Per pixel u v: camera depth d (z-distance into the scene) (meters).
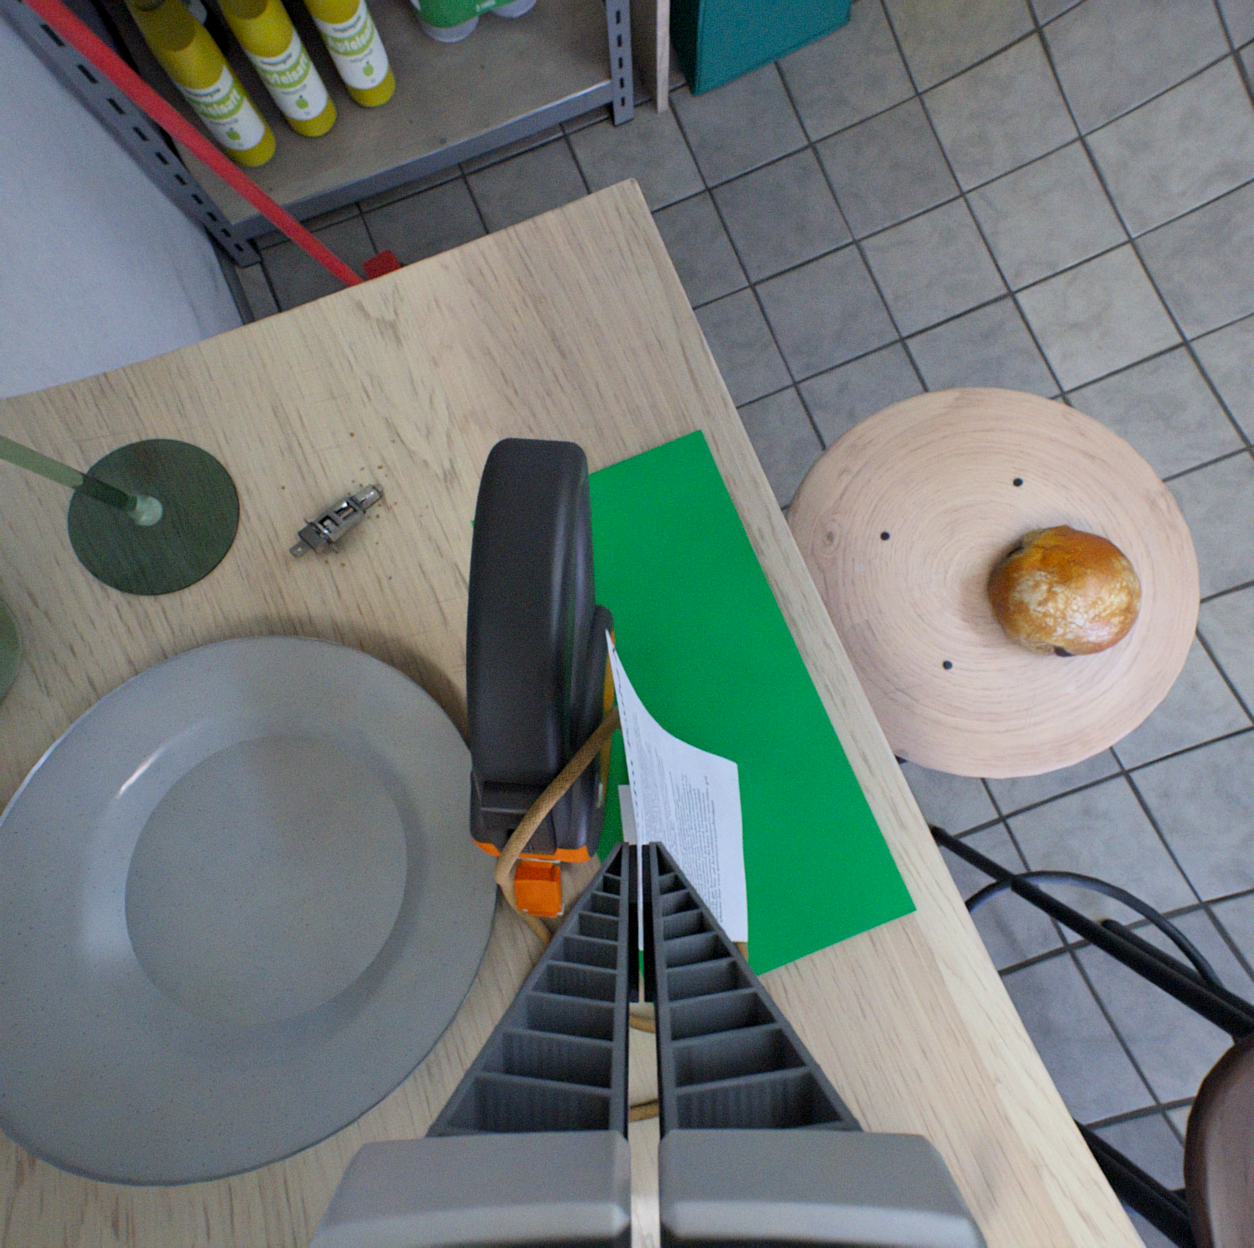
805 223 1.504
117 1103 0.339
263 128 1.410
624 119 1.539
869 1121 0.343
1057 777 1.328
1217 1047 1.264
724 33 1.453
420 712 0.358
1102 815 1.317
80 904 0.356
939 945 0.353
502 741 0.241
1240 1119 0.599
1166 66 1.515
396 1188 0.083
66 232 0.978
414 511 0.394
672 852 0.262
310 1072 0.339
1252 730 1.332
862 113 1.534
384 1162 0.086
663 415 0.397
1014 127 1.515
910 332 1.462
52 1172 0.354
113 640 0.388
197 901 0.362
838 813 0.360
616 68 1.432
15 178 0.941
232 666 0.365
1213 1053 1.263
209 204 1.383
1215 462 1.404
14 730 0.383
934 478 0.675
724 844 0.325
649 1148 0.344
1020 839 1.315
